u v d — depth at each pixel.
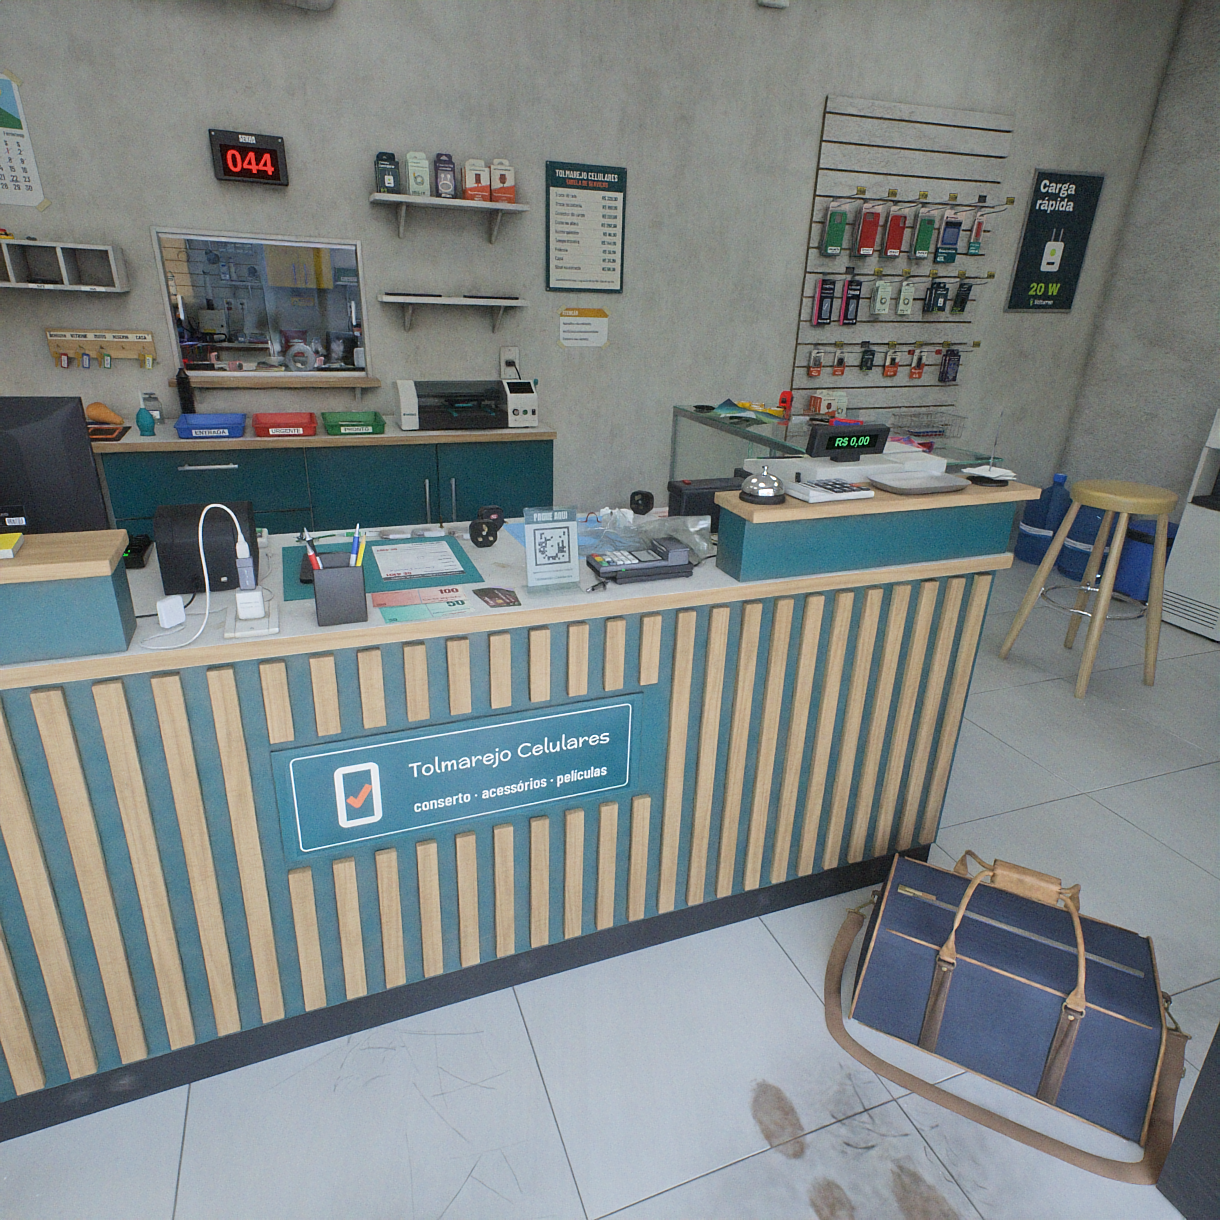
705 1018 1.648
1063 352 4.302
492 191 2.950
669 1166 1.377
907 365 3.964
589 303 3.288
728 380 3.643
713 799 1.703
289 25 2.630
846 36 3.290
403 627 1.273
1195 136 3.805
